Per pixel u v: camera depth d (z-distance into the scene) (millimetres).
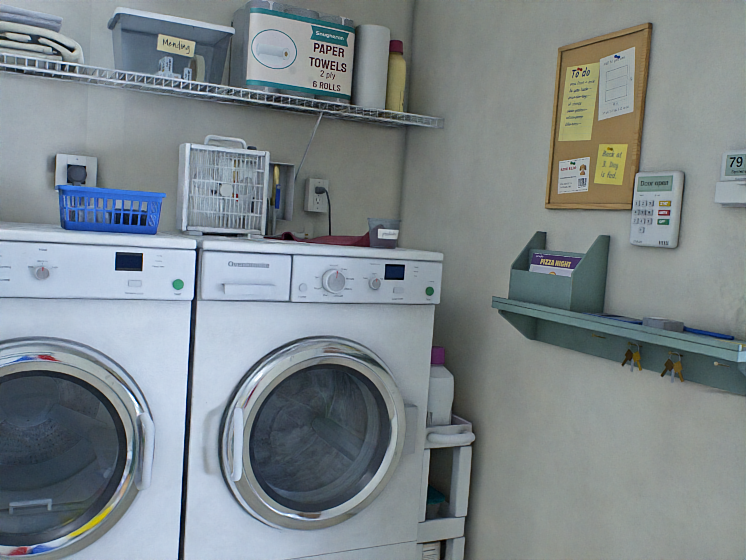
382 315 2058
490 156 2360
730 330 1559
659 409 1722
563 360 2023
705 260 1620
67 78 2327
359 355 1988
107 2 2358
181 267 1772
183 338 1819
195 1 2478
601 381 1892
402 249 2164
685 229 1671
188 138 2511
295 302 1941
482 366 2365
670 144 1716
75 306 1701
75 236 1659
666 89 1731
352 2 2726
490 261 2343
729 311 1562
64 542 1697
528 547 2133
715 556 1575
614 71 1868
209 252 1801
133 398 1736
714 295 1597
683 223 1676
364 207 2828
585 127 1957
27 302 1656
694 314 1642
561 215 2048
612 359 1835
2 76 2247
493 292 2324
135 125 2431
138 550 1819
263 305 1902
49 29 2120
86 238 1670
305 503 1983
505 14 2310
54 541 1691
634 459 1785
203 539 1891
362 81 2505
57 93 2319
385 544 2135
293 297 1907
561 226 2046
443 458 2558
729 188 1532
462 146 2509
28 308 1658
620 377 1834
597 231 1920
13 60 2093
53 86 2312
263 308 1903
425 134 2736
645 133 1785
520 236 2209
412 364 2117
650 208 1730
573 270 1842
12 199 2292
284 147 2664
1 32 2025
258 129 2615
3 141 2265
